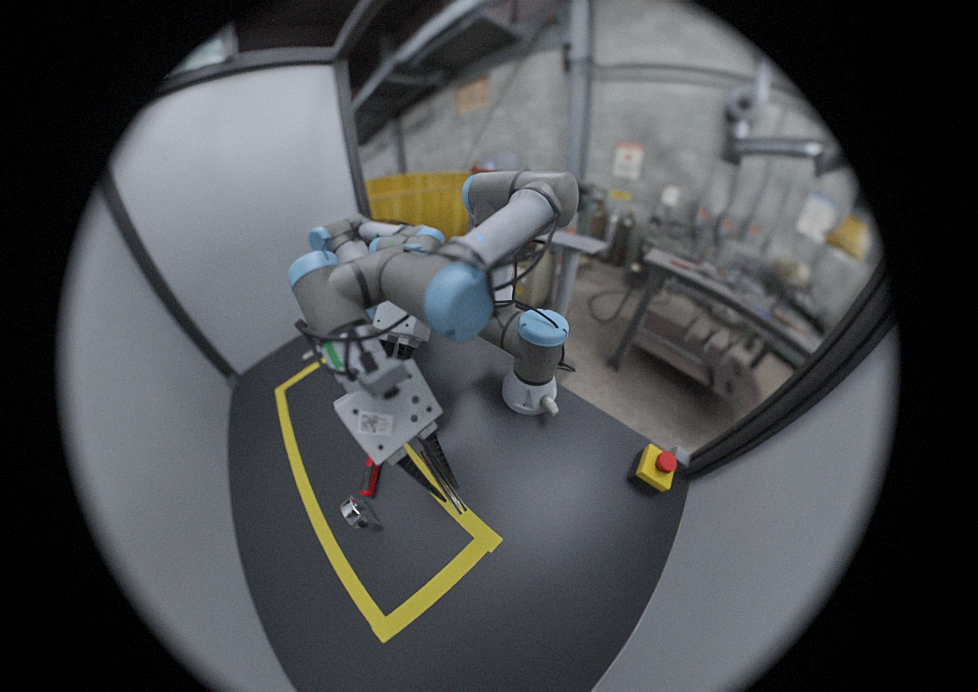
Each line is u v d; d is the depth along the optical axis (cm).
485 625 17.9
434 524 29.6
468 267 15.4
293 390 51.0
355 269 18.7
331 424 43.4
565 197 19.4
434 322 15.6
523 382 40.8
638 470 29.7
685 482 28.9
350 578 21.6
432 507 31.7
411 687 9.9
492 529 28.9
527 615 18.6
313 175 46.3
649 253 98.3
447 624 18.0
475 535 28.2
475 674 12.1
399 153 500.0
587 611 17.6
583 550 24.8
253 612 11.8
